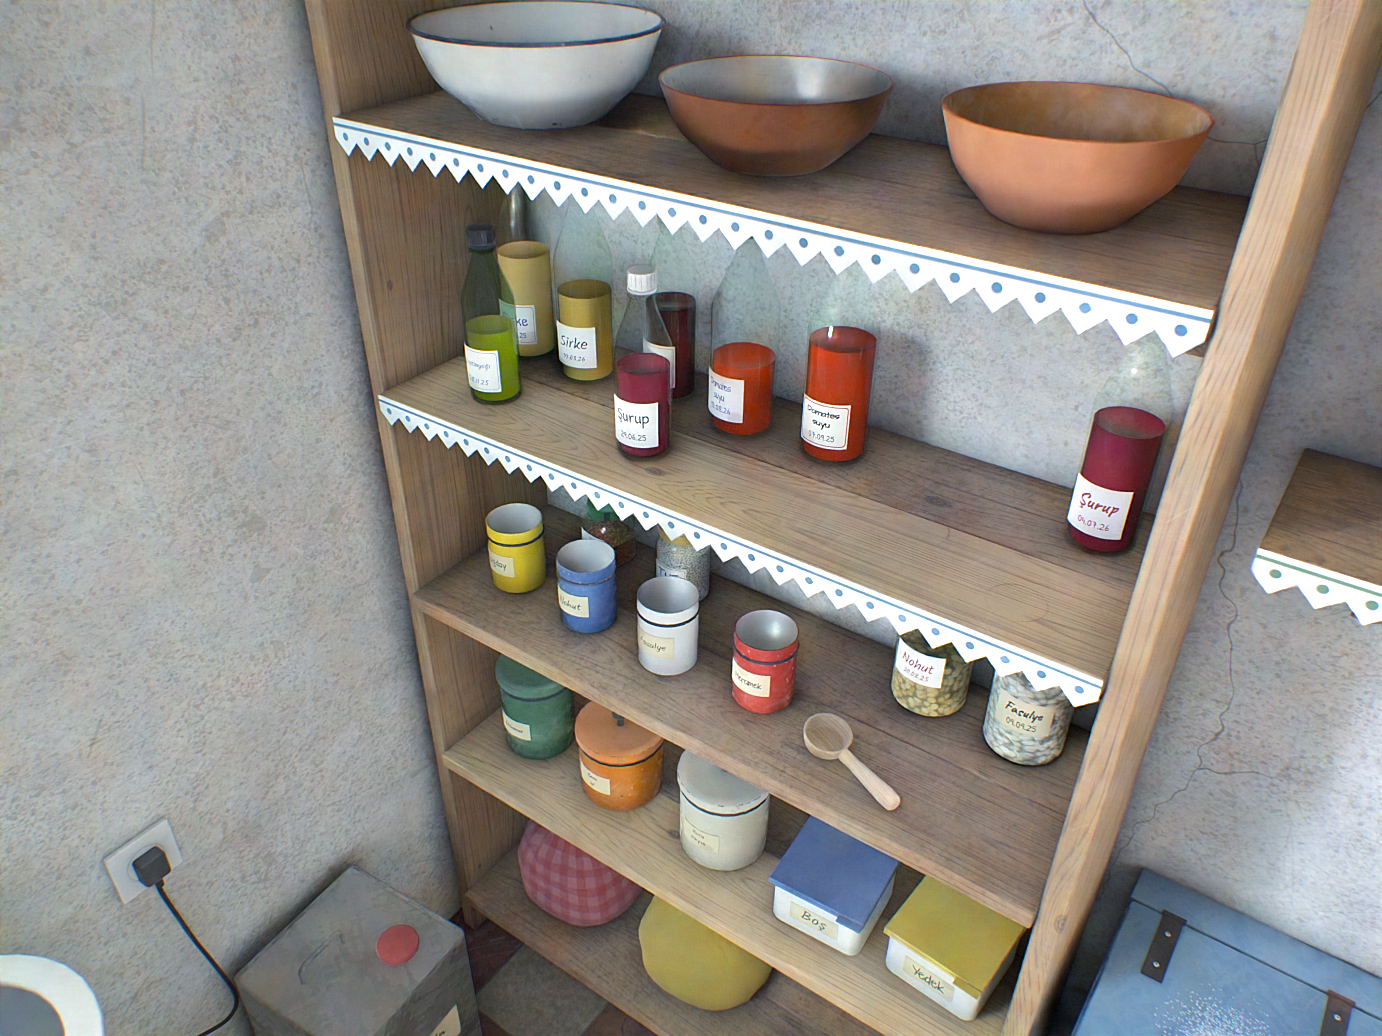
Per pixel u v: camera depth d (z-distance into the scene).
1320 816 1.203
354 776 1.667
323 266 1.310
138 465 1.194
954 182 0.990
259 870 1.562
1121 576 1.056
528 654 1.441
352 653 1.574
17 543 1.111
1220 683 1.200
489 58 1.045
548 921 1.881
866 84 1.048
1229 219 0.906
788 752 1.293
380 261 1.305
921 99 1.097
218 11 1.101
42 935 1.293
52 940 1.307
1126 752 1.038
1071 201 0.821
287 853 1.599
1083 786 1.011
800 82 1.095
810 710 1.353
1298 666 1.138
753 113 0.924
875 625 1.462
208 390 1.235
